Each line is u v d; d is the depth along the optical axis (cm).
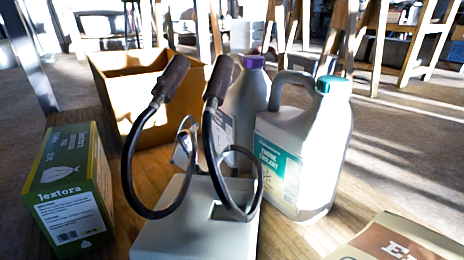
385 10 166.1
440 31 203.2
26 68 88.4
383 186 96.5
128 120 68.2
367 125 144.4
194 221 35.1
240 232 33.5
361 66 234.8
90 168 40.5
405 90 203.4
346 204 55.3
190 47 378.2
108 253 43.9
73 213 39.7
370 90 185.0
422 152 118.9
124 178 27.3
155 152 73.2
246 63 52.4
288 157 44.9
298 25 457.8
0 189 92.5
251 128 58.1
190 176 40.7
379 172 104.5
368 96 189.3
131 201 28.6
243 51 310.1
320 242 46.4
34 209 36.7
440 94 195.4
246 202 38.5
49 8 305.4
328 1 478.2
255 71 53.2
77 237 42.0
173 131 77.5
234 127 57.5
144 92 67.4
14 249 70.5
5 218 80.3
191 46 386.6
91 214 41.2
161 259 30.6
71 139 48.8
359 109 166.0
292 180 45.9
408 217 52.1
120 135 69.0
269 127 46.8
